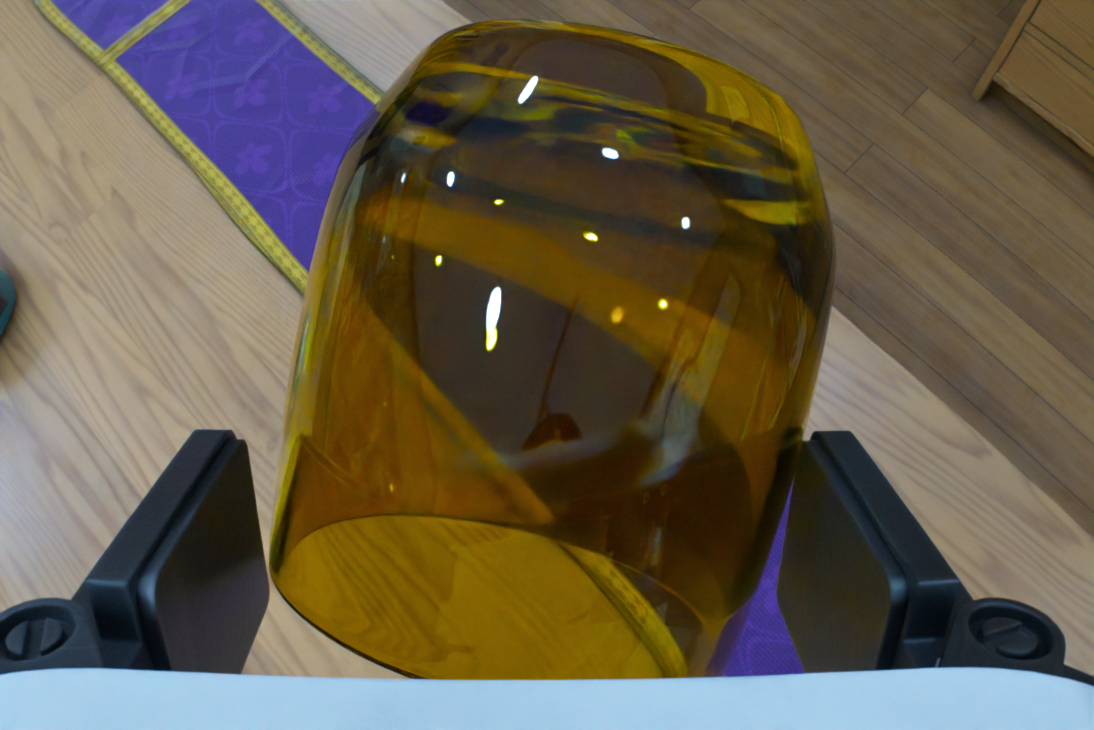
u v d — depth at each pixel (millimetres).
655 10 1616
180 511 102
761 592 378
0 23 531
